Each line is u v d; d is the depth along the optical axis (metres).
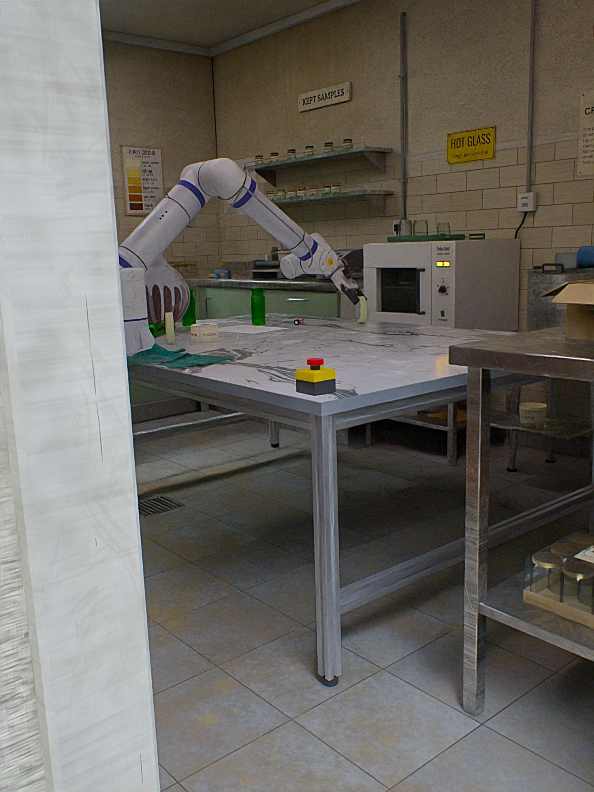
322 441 1.686
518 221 3.672
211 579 2.425
